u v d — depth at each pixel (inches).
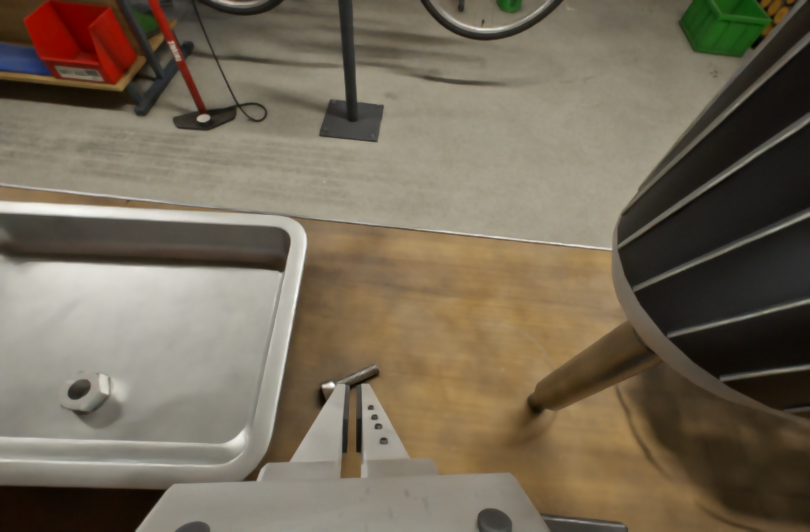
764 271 2.13
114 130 62.12
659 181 2.92
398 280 9.03
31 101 64.78
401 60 77.66
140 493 6.51
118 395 7.18
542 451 7.21
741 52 85.06
